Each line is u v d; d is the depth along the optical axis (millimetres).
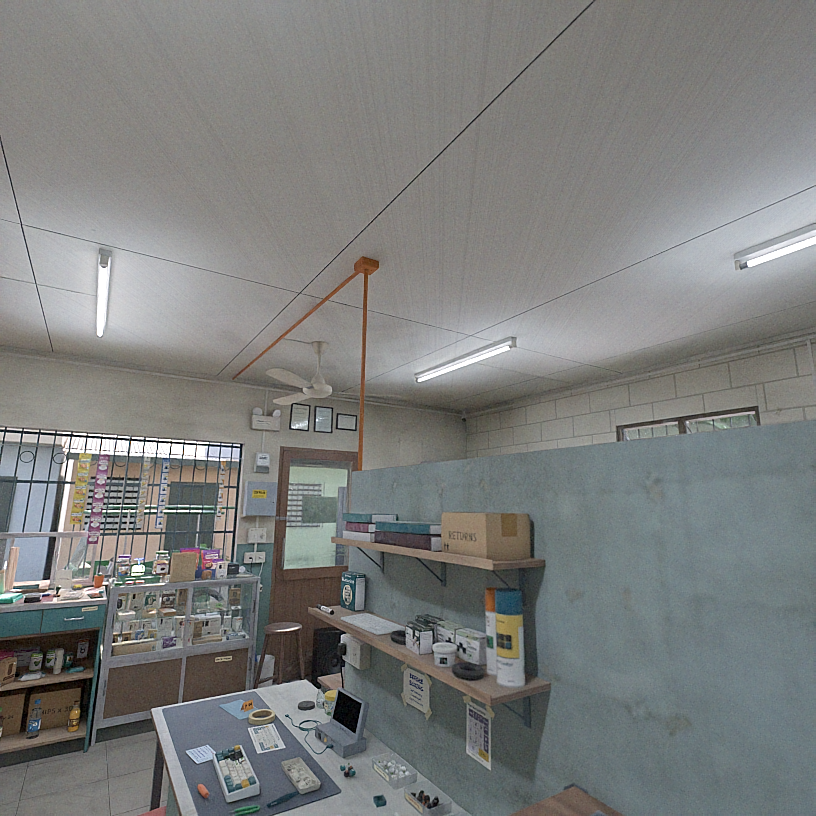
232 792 1348
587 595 1087
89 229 2094
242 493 4434
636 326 3148
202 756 1575
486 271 2432
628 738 971
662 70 1302
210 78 1342
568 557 1142
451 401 5488
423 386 4805
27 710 3396
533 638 1200
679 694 900
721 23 1174
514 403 5334
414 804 1322
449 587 1495
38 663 3258
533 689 1108
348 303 2838
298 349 3693
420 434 5607
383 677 1745
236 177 1749
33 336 3466
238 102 1421
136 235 2137
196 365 4155
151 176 1749
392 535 1525
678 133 1521
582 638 1085
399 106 1429
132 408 4070
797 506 784
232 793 1344
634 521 1015
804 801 734
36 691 3210
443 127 1507
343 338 3436
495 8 1144
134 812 2500
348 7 1146
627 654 993
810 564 761
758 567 819
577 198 1847
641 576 988
